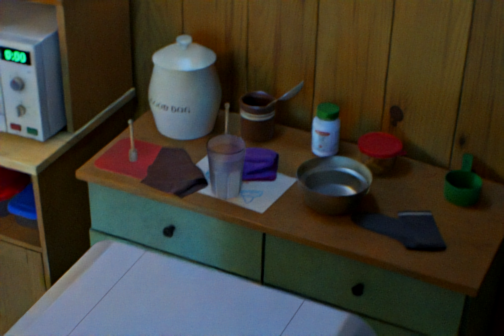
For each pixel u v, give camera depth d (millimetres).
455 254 2050
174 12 2430
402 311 2104
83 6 2267
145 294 1556
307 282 2184
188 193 2218
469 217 2156
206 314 1519
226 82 2491
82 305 1535
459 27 2097
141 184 2250
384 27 2186
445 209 2179
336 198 2101
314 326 1498
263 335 1482
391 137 2295
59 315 1517
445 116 2252
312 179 2219
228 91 2505
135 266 1611
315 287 2182
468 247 2070
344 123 2400
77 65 2332
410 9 2127
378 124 2355
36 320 1508
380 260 2035
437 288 2022
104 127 2556
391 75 2255
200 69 2278
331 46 2283
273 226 2122
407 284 2054
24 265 2578
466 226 2129
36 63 2224
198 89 2305
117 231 2373
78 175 2301
